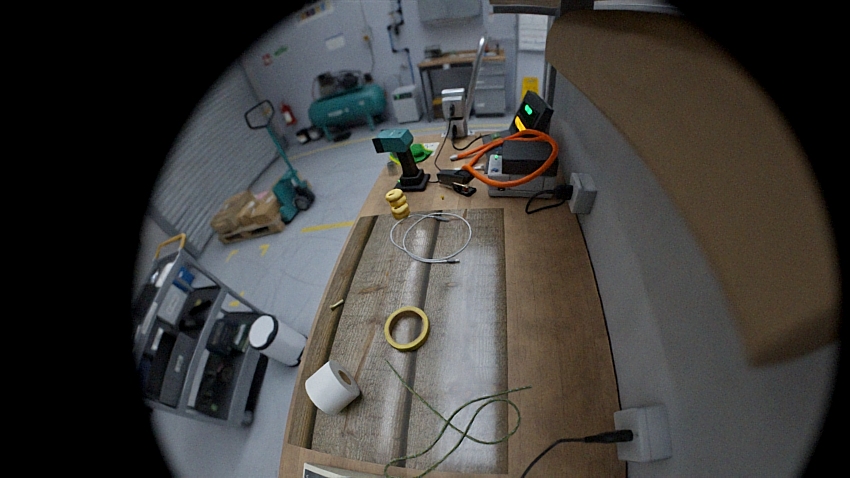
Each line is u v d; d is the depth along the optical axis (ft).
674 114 0.256
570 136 2.123
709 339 0.692
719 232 0.223
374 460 1.230
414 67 8.925
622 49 0.339
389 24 6.808
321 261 5.970
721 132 0.186
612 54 0.376
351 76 8.156
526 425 1.321
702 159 0.227
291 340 4.208
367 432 1.310
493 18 6.887
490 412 1.363
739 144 0.166
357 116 9.688
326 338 1.620
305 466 1.104
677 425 0.817
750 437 0.458
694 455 0.684
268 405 4.088
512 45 8.073
